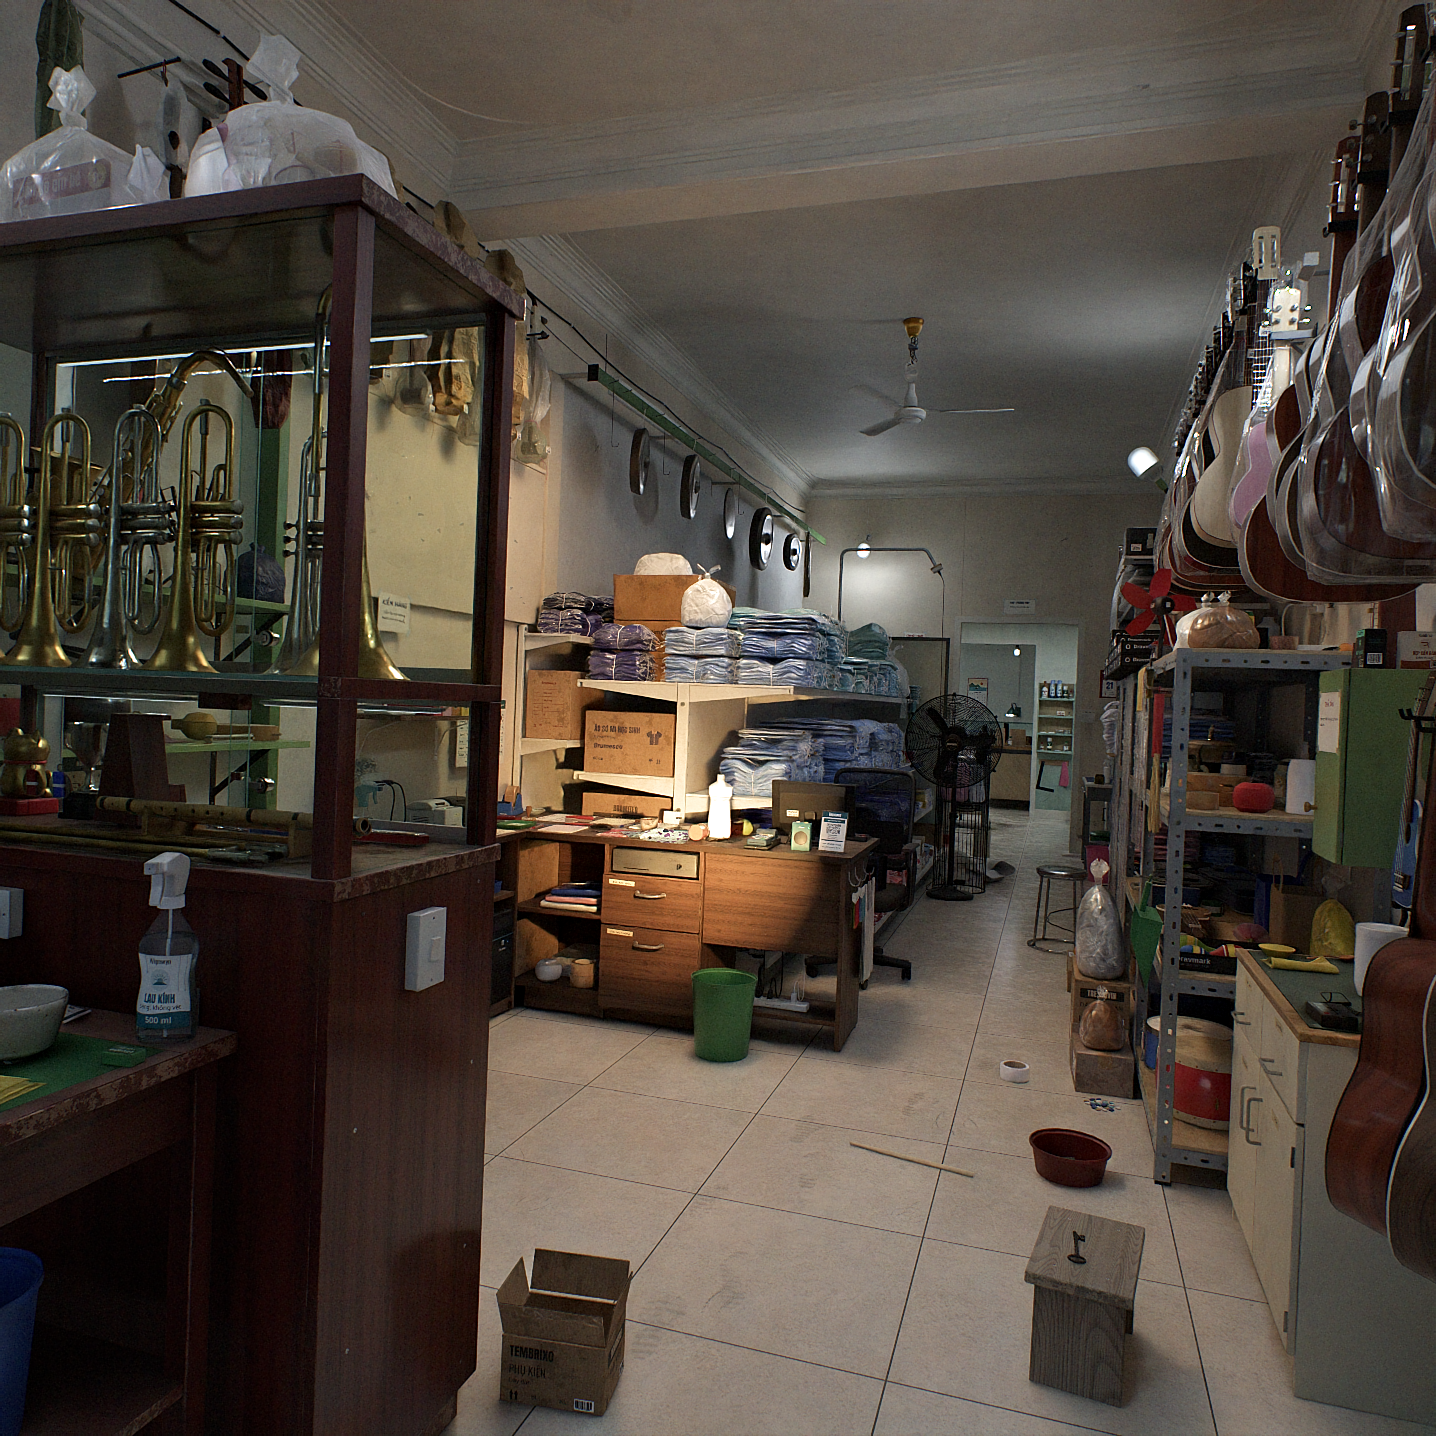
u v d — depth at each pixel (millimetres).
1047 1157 2988
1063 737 13322
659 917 4214
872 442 9041
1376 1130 1750
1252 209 4678
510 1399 1968
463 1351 1903
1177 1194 2941
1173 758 2992
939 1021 4491
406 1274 1721
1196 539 3461
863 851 4234
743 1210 2750
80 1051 1404
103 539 1829
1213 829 2961
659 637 5440
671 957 4198
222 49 3321
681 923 4185
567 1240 2564
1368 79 3423
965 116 3837
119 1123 1349
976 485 10384
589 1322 1918
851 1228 2677
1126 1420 1986
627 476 6508
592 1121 3289
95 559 2037
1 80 2647
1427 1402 2006
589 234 5192
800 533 10811
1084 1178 2955
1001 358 6771
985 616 10431
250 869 1574
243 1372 1551
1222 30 3470
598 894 4386
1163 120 3640
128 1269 1619
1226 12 3386
